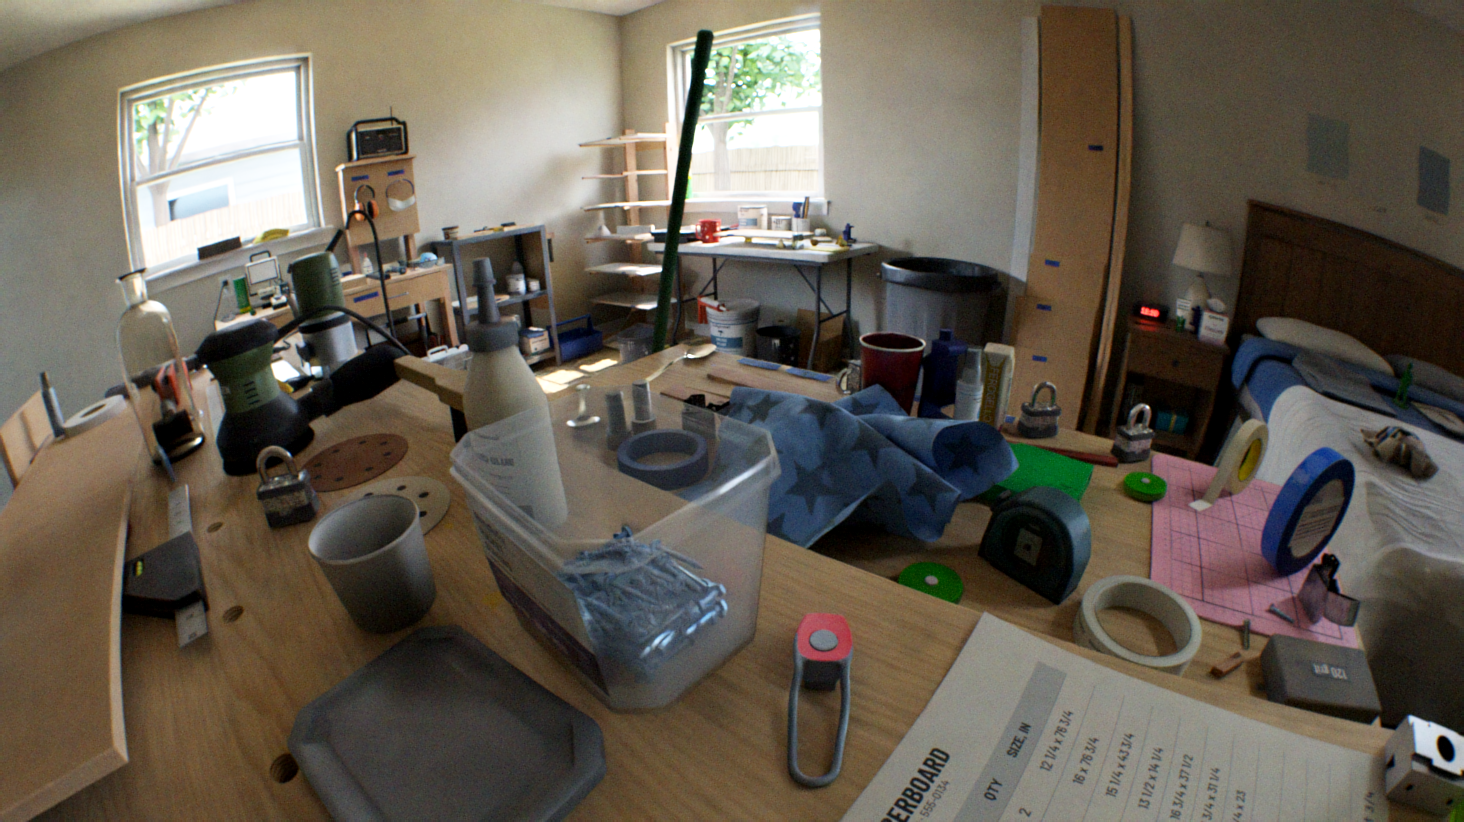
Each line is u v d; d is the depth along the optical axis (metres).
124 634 0.222
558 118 3.339
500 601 0.310
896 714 0.233
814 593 0.316
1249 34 1.379
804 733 0.227
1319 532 0.312
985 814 0.177
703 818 0.189
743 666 0.267
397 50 2.338
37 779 0.071
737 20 2.944
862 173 2.887
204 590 0.277
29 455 0.467
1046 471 0.502
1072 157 2.096
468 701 0.229
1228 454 0.440
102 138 1.191
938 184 2.654
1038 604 0.367
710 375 0.829
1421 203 1.042
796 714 0.230
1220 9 1.417
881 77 2.600
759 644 0.281
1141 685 0.220
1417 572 0.398
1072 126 2.050
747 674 0.262
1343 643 0.244
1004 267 2.601
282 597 0.293
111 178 1.308
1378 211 1.244
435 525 0.382
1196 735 0.183
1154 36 1.690
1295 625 0.280
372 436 0.530
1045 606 0.364
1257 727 0.173
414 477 0.448
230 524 0.367
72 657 0.151
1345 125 1.223
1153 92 1.813
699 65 0.711
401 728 0.209
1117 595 0.348
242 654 0.240
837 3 2.553
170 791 0.139
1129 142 1.911
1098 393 2.265
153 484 0.422
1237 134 1.627
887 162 2.776
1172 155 1.874
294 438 0.489
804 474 0.495
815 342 2.843
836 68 2.725
